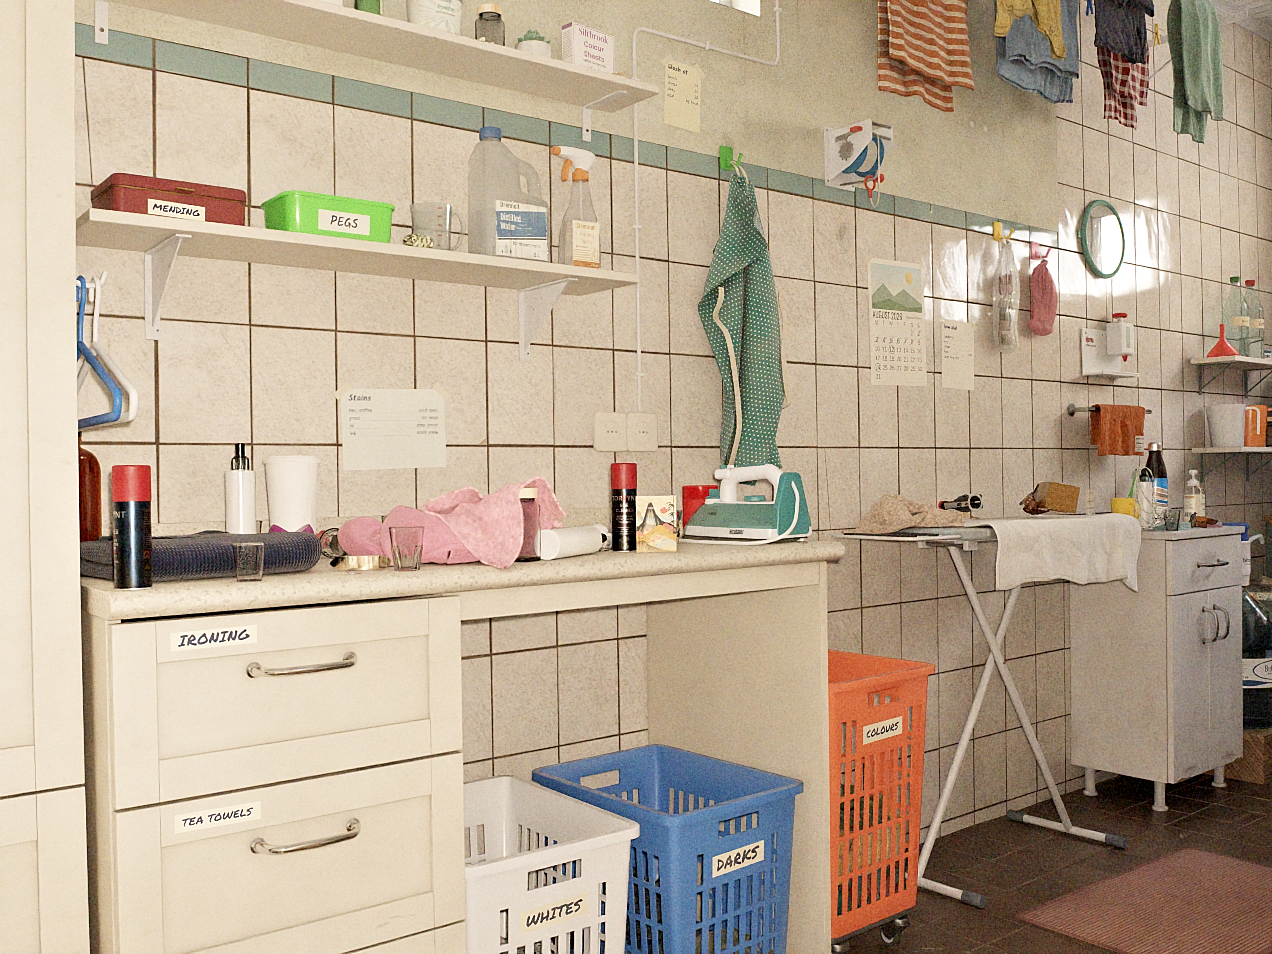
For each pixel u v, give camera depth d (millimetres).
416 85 2165
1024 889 2724
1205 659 3397
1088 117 3632
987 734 3265
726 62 2660
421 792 1565
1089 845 3034
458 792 1600
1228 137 4243
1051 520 2818
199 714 1389
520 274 2122
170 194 1716
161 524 1853
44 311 1356
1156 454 3509
